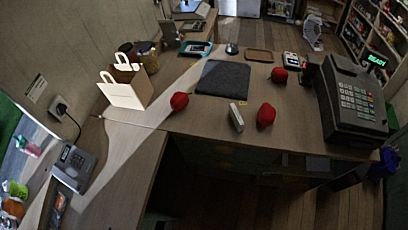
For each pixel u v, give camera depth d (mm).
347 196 1144
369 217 939
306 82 748
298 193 1284
